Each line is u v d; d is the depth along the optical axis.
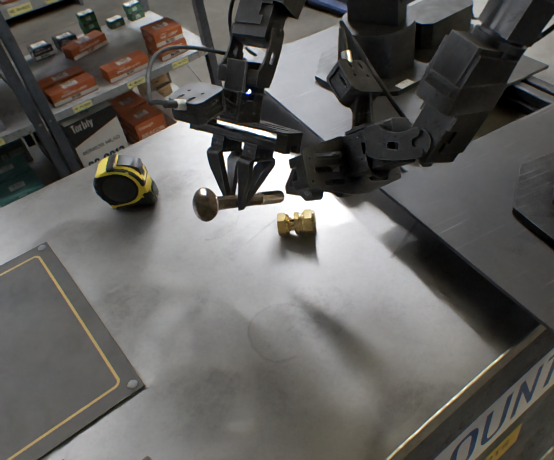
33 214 0.863
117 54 2.327
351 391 0.568
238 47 0.644
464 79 0.441
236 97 0.611
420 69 0.907
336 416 0.551
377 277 0.672
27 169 2.268
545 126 0.765
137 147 0.962
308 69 0.982
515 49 0.443
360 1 0.876
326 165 0.571
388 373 0.577
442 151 0.497
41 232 0.828
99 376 0.623
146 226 0.805
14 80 1.887
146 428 0.572
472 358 0.576
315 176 0.560
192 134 0.969
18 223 0.852
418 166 0.815
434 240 0.703
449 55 0.447
